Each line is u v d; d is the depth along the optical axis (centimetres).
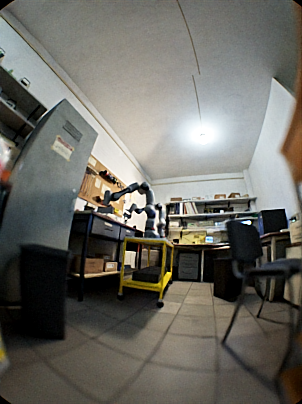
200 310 105.1
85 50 97.1
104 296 128.1
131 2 40.7
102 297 123.8
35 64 75.1
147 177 404.9
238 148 257.9
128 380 24.9
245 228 89.9
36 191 80.6
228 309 98.6
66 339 42.6
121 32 80.7
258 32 46.8
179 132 244.6
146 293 159.9
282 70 79.4
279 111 119.4
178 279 264.8
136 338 59.7
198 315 94.4
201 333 64.7
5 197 64.9
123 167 283.8
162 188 410.1
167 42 94.8
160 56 114.6
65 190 106.7
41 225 83.2
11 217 61.1
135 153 315.8
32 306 39.4
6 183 49.7
